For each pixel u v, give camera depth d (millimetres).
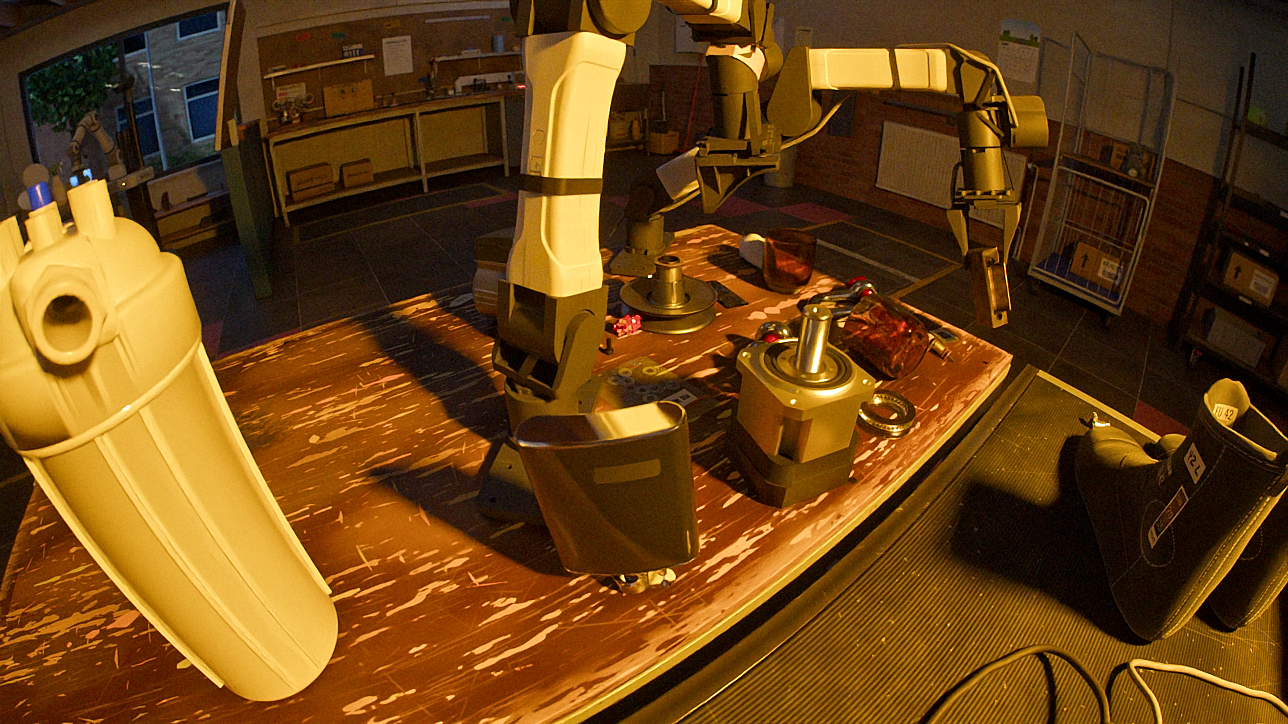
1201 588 201
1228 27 1429
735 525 395
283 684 234
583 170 374
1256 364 1597
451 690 269
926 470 514
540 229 378
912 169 3843
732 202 4246
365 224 3920
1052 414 511
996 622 299
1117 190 2530
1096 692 204
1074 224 2898
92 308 106
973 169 553
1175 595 216
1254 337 1710
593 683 281
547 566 361
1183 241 2193
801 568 381
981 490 420
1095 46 2352
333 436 478
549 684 279
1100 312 2584
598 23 320
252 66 3663
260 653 214
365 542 367
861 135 4238
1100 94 2472
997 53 3026
